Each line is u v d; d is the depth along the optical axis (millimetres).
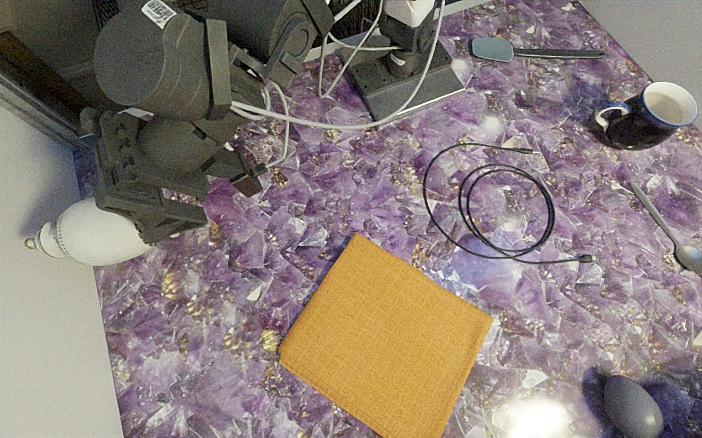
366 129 617
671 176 593
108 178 259
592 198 576
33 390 350
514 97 649
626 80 668
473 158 600
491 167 594
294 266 526
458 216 560
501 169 589
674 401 469
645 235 554
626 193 580
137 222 297
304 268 526
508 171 589
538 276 527
